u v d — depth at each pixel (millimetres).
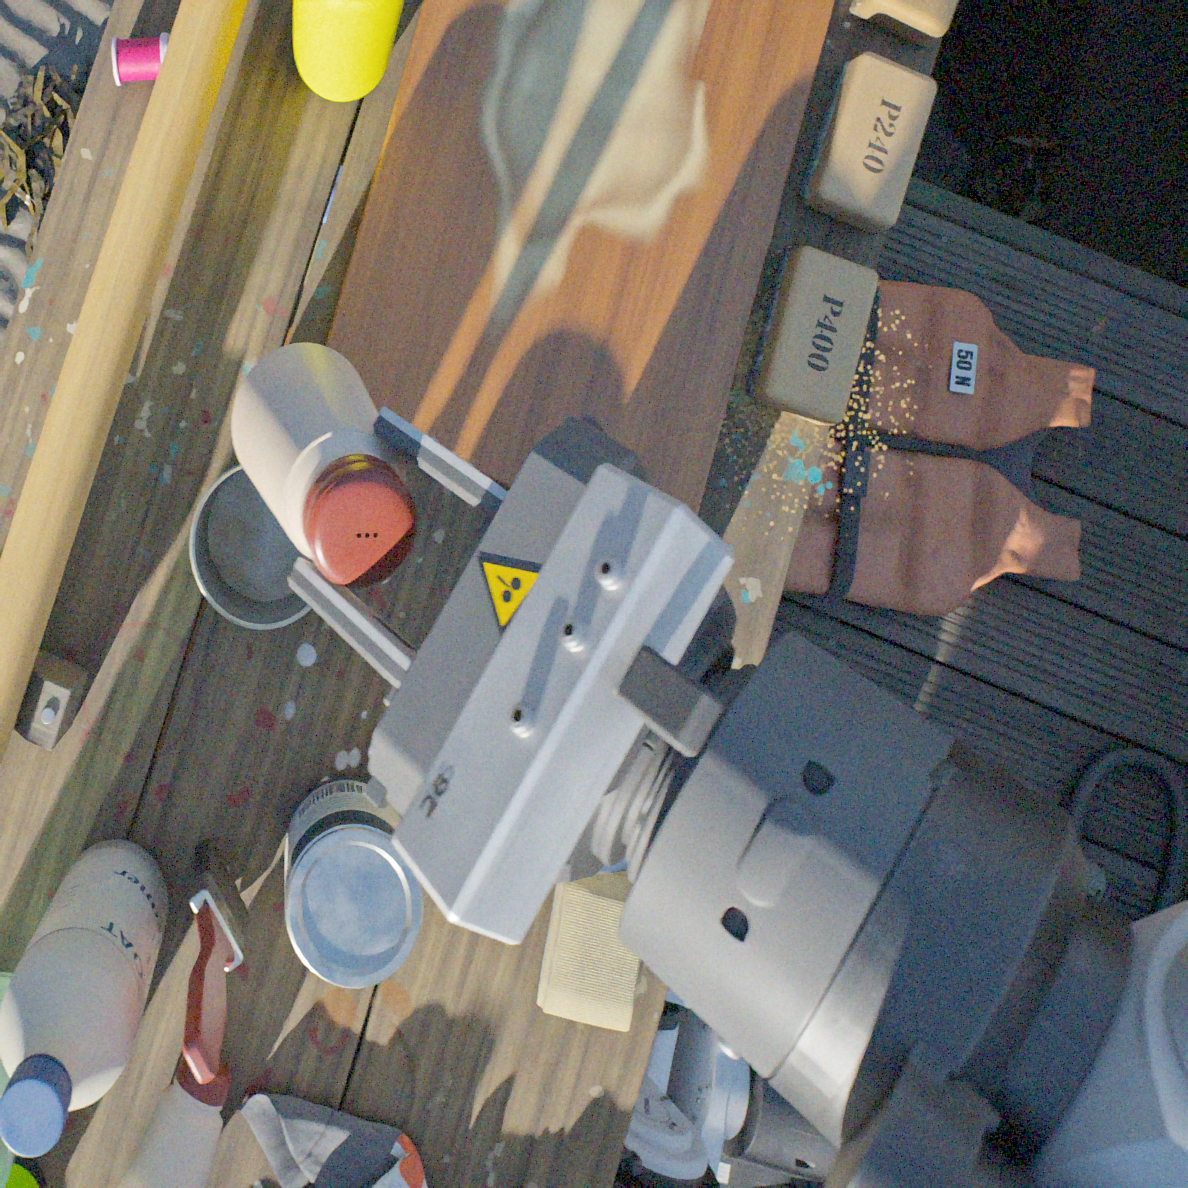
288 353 401
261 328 729
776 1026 216
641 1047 703
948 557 1430
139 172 642
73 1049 512
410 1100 702
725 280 716
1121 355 1530
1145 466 1521
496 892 200
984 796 214
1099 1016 194
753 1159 1147
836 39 739
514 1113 701
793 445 724
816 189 709
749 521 722
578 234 718
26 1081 475
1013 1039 192
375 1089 702
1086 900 212
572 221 719
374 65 671
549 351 714
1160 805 1497
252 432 382
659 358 714
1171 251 2054
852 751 221
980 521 1447
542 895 208
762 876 215
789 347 696
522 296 716
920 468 1441
